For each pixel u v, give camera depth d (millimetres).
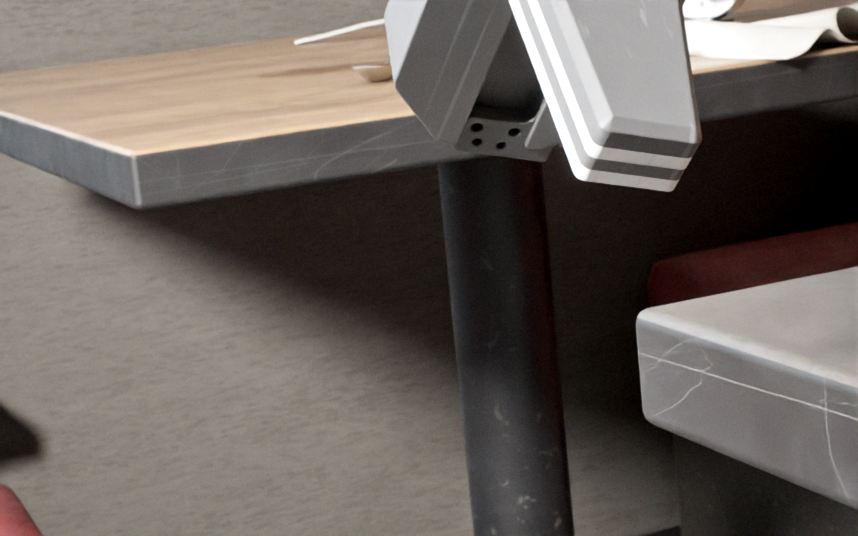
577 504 2142
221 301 1939
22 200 1844
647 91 341
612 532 2165
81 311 1881
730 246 1989
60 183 1857
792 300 443
